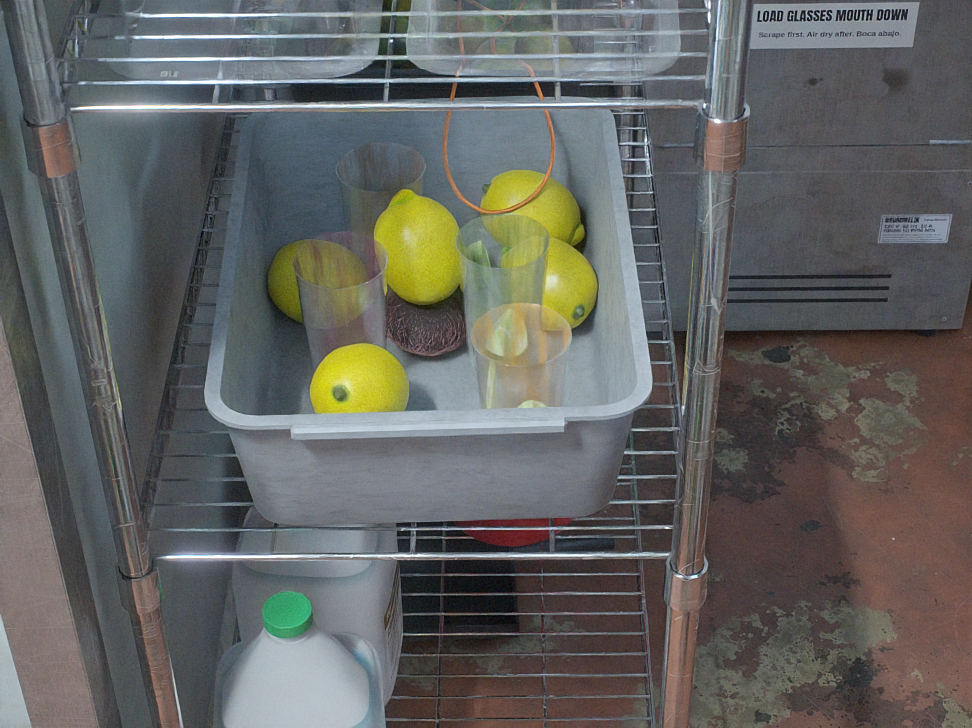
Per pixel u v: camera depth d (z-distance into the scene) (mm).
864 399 2416
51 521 1240
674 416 1534
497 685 2057
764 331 2527
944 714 2016
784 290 2433
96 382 1246
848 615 2128
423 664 2082
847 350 2493
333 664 1563
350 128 1634
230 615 1976
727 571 2184
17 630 1310
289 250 1560
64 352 1285
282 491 1374
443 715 2025
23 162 1181
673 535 1351
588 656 2087
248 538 1716
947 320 2465
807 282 2425
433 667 2078
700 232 1165
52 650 1324
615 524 2247
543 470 1365
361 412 1400
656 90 2234
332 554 1388
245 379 1435
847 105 2245
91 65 1373
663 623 2123
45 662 1332
